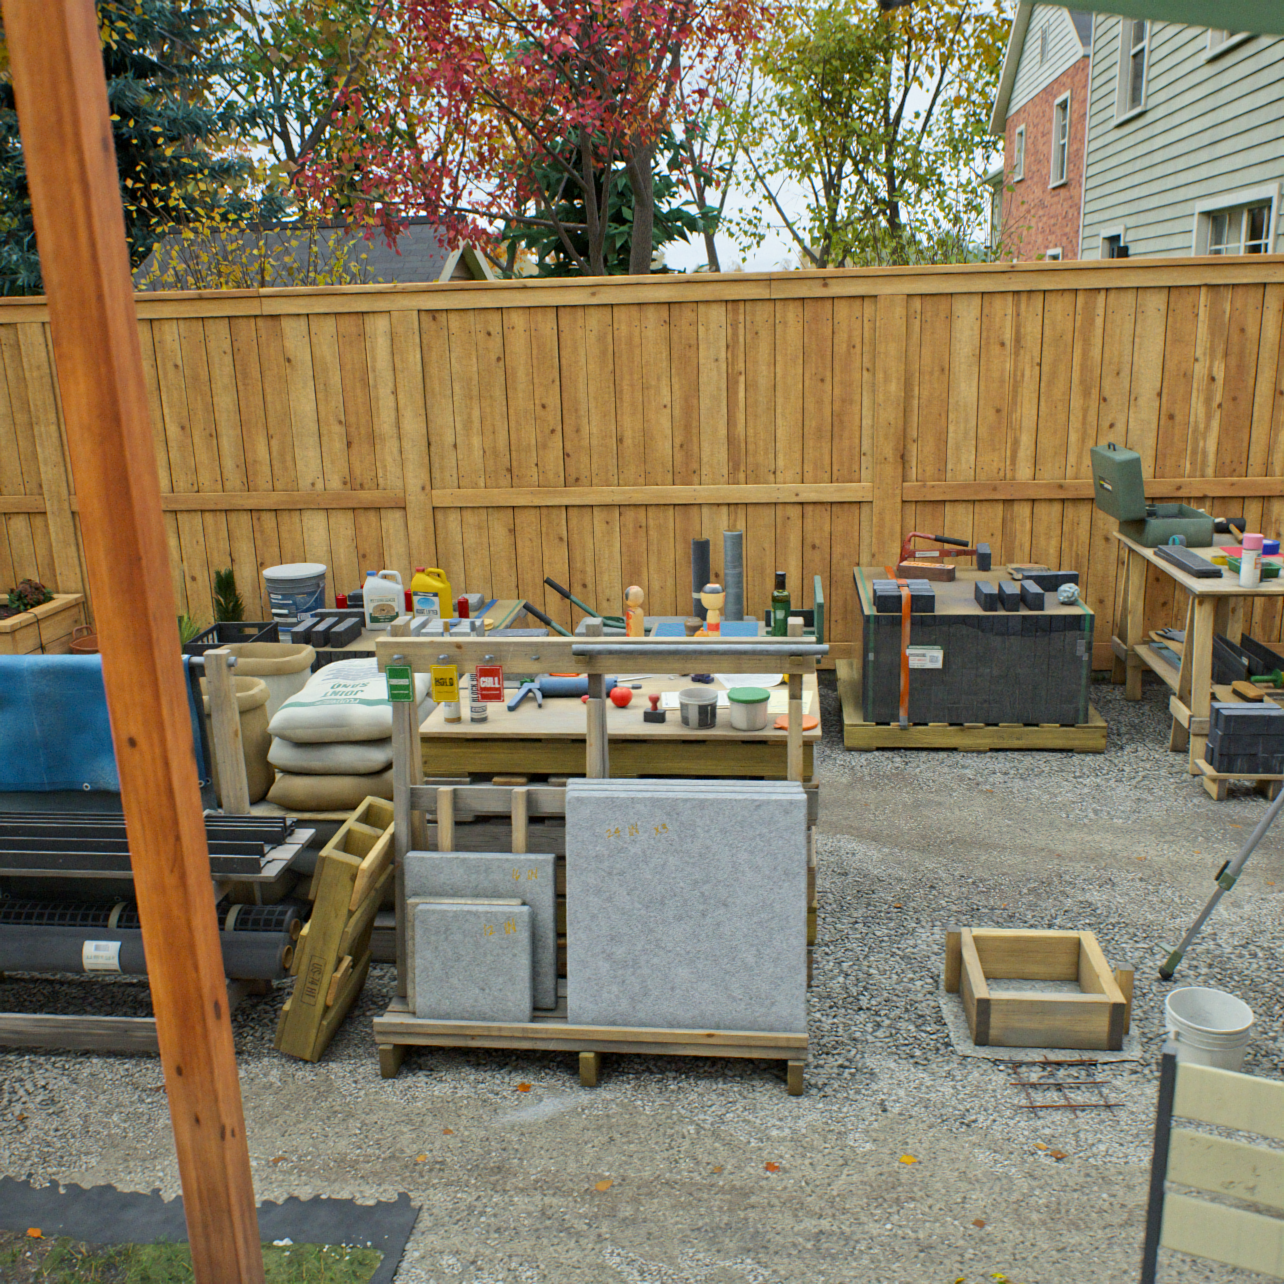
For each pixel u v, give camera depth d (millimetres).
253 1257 2220
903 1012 3400
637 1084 3116
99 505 1815
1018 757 5225
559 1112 3015
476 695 3464
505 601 6361
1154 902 3960
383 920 3735
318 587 6317
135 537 1823
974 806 4743
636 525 6343
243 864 3155
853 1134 2903
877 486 6136
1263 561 4980
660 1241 2589
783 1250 2553
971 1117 2943
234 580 6542
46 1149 2936
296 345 6292
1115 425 5950
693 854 3060
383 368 6273
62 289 1736
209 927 2050
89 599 6796
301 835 3386
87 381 1767
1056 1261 2502
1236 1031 2947
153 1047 3265
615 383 6163
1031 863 4253
